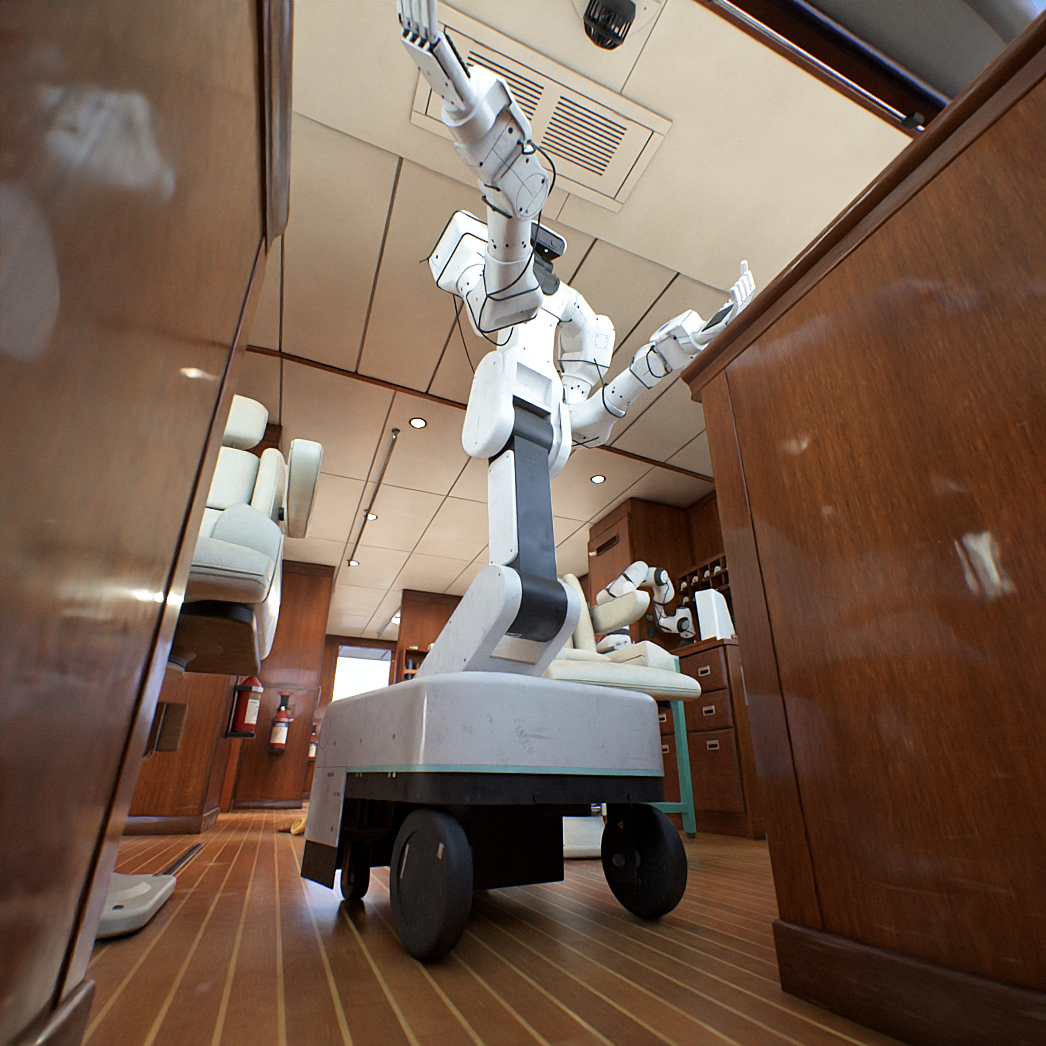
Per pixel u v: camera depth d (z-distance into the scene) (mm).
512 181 855
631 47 1402
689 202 1749
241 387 2849
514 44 1400
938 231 628
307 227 1957
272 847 1920
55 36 208
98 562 333
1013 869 479
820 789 656
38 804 306
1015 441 526
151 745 978
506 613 1050
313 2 1363
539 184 893
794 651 721
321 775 1117
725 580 3279
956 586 553
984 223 584
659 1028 545
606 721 944
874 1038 534
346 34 1415
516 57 1424
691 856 1840
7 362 210
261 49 523
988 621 523
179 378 438
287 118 635
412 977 675
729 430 902
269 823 2938
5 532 228
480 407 1286
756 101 1491
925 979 517
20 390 222
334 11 1376
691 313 1273
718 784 2658
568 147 1614
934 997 508
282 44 567
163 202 343
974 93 595
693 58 1415
